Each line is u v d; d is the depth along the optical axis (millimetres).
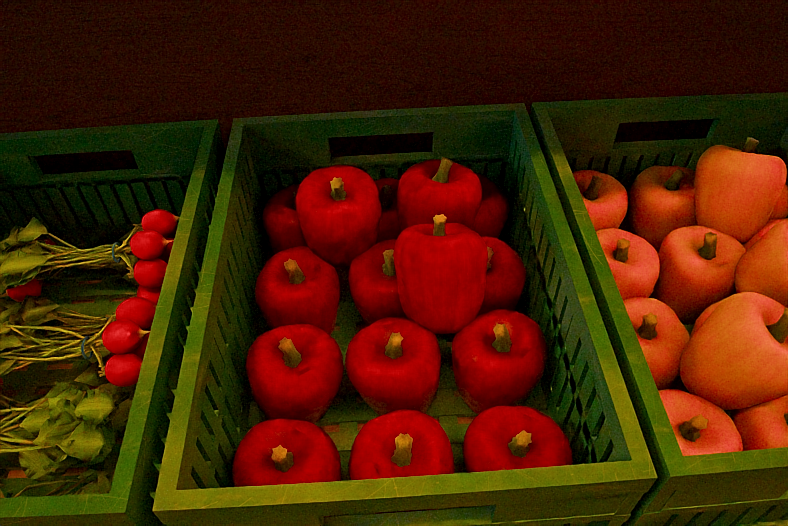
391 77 657
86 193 667
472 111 621
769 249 510
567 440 455
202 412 426
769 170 560
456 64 651
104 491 485
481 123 631
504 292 560
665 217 630
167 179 660
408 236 513
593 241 493
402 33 628
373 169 667
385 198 632
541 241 558
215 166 604
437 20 621
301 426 464
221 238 505
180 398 404
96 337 520
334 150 708
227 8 602
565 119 633
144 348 529
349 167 571
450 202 547
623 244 565
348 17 614
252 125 617
